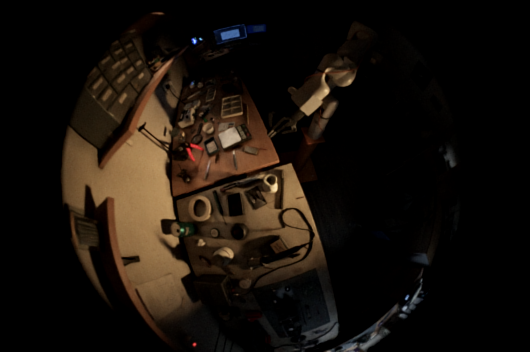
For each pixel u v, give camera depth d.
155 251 0.284
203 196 0.491
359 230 1.043
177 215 0.513
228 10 0.657
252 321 0.288
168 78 0.569
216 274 0.404
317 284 0.363
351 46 0.144
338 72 0.195
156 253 0.284
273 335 0.257
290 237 0.445
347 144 1.379
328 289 0.347
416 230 0.479
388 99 1.056
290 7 0.680
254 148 0.542
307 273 0.387
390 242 0.800
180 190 0.510
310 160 1.320
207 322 0.249
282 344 0.211
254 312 0.322
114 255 0.063
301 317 0.293
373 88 1.203
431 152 0.577
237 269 0.412
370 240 0.960
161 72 0.233
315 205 1.179
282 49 1.081
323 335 0.204
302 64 1.753
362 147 1.357
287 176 0.523
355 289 0.734
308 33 1.388
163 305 0.153
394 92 1.162
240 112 0.627
